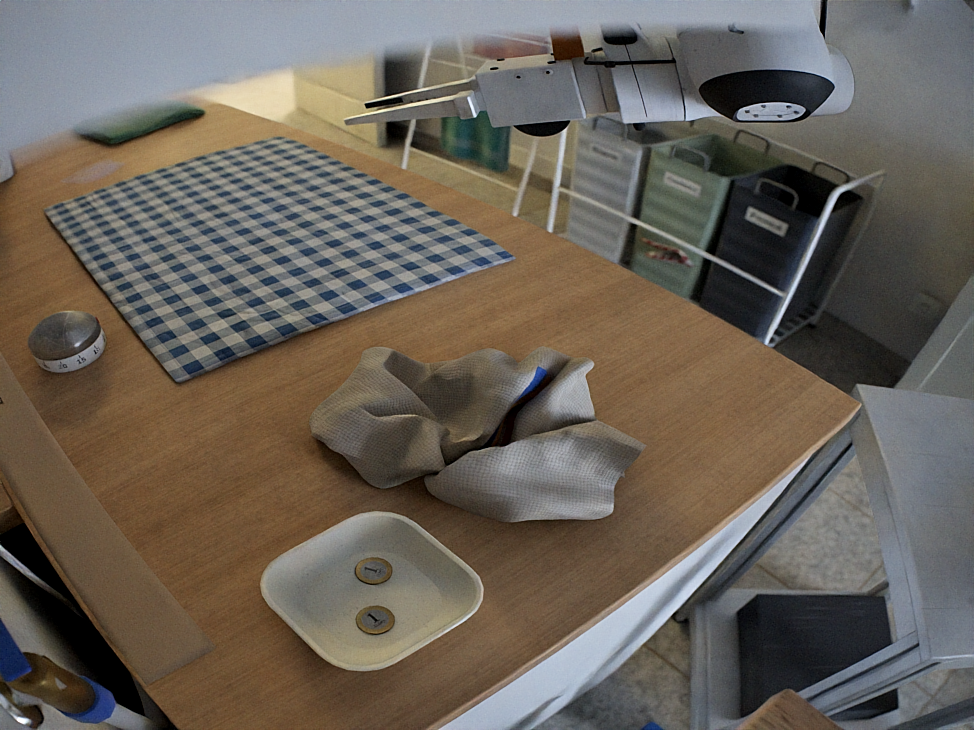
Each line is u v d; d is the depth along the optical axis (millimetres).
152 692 411
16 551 610
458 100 456
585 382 539
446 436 504
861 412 718
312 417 531
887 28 1119
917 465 654
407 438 502
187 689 414
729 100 365
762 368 611
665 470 533
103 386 588
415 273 684
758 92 345
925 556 580
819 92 338
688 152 1738
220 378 593
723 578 1151
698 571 725
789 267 1583
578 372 511
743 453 545
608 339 630
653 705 1254
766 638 1090
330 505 510
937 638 523
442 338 627
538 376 509
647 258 1933
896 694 1004
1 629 284
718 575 1148
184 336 624
